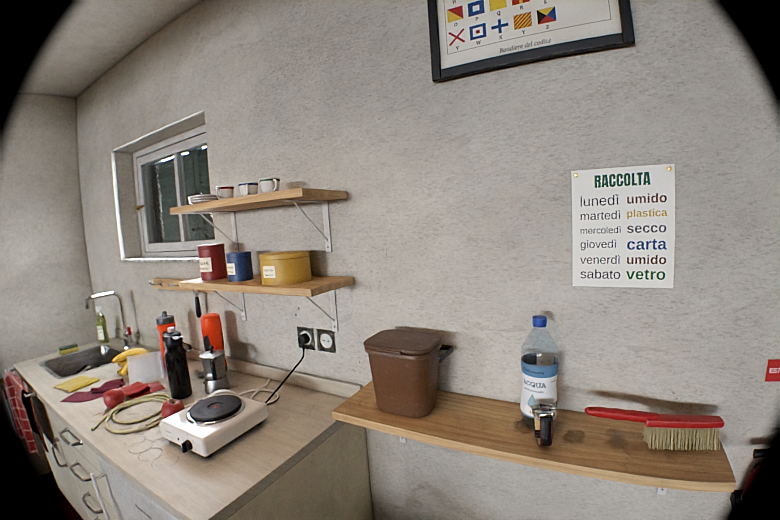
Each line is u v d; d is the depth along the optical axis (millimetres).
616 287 778
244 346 1420
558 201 814
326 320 1194
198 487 756
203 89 1349
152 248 1899
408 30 925
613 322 790
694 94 652
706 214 674
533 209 842
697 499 729
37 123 1790
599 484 843
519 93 820
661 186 708
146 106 1566
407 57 938
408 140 969
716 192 660
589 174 773
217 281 1196
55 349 1927
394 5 933
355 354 1155
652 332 752
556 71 775
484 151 878
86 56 1532
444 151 926
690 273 703
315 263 1184
